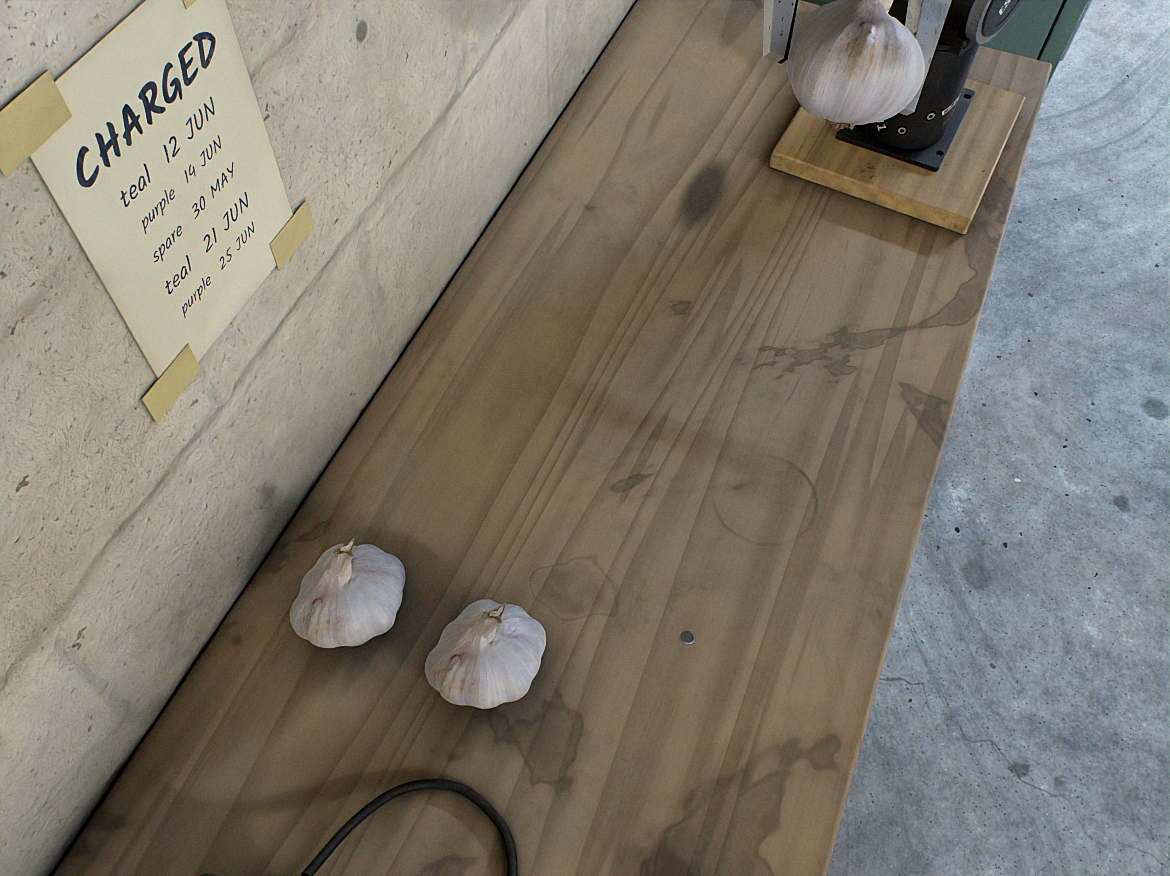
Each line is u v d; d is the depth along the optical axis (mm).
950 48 676
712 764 520
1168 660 1483
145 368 425
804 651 554
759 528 595
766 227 728
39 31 322
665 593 571
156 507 466
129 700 502
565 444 625
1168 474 1655
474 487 607
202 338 453
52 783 466
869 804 1365
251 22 414
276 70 439
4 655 406
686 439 628
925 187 730
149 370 428
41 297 359
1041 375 1761
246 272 467
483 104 652
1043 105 2146
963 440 1685
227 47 403
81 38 337
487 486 608
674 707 536
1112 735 1422
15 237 340
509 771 517
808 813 508
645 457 620
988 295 1858
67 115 341
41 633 422
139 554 467
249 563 568
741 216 733
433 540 587
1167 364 1777
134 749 523
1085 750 1410
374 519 594
